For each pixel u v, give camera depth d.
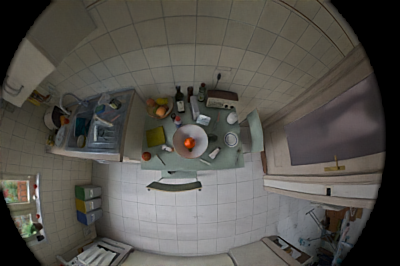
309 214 1.061
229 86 0.747
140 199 1.276
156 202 1.274
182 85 0.748
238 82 0.693
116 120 0.644
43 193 0.406
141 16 0.244
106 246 0.782
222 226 1.169
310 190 0.549
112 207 1.206
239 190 1.322
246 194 1.301
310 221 1.001
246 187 1.331
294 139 0.894
